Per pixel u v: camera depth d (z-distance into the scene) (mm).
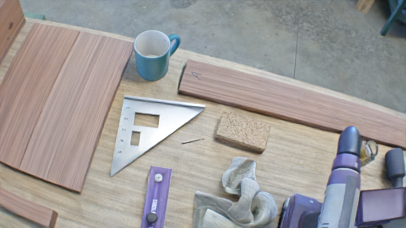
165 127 753
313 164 768
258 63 1841
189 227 674
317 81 1843
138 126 746
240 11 1998
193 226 676
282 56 1886
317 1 2145
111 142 732
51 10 1845
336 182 506
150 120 767
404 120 839
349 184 495
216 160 745
